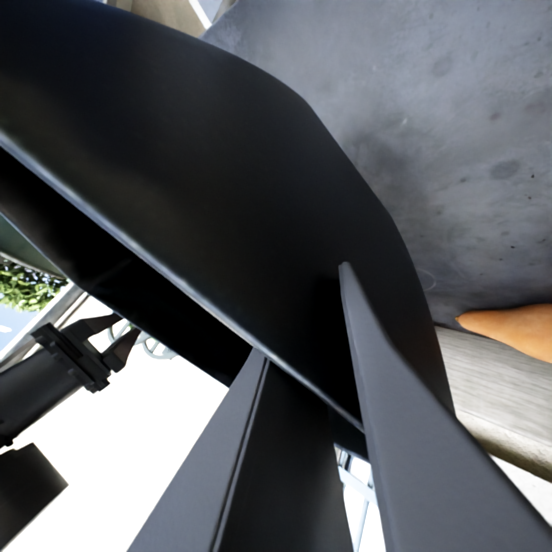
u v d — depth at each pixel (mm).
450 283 284
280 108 87
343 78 158
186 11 831
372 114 169
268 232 50
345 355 52
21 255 991
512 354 322
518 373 308
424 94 146
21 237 978
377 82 152
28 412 177
